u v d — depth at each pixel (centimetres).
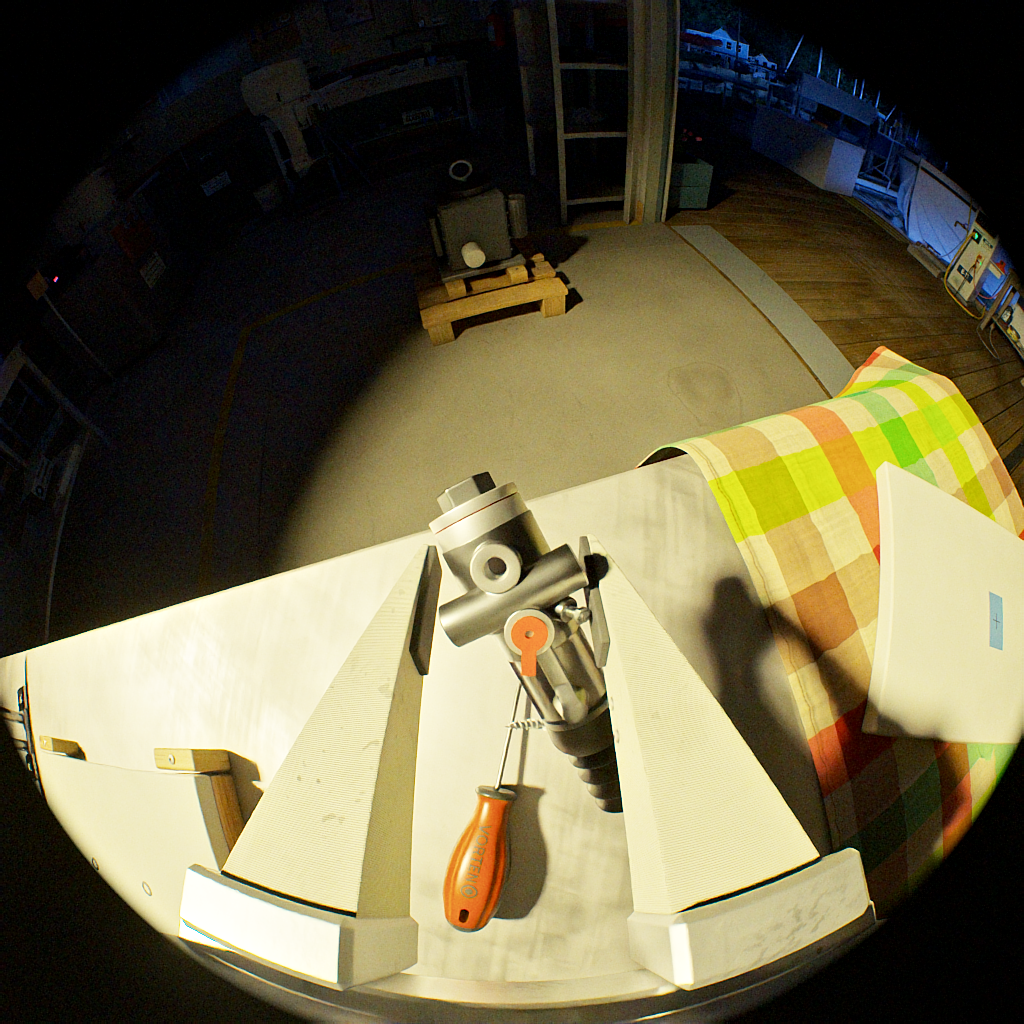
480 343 133.4
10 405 161.7
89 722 17.0
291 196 267.7
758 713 16.1
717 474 21.3
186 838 11.5
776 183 213.2
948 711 12.0
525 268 128.8
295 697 18.4
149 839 11.0
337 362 137.7
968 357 122.4
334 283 166.2
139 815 11.6
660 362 123.3
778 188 207.3
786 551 19.1
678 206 171.8
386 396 126.6
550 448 111.9
